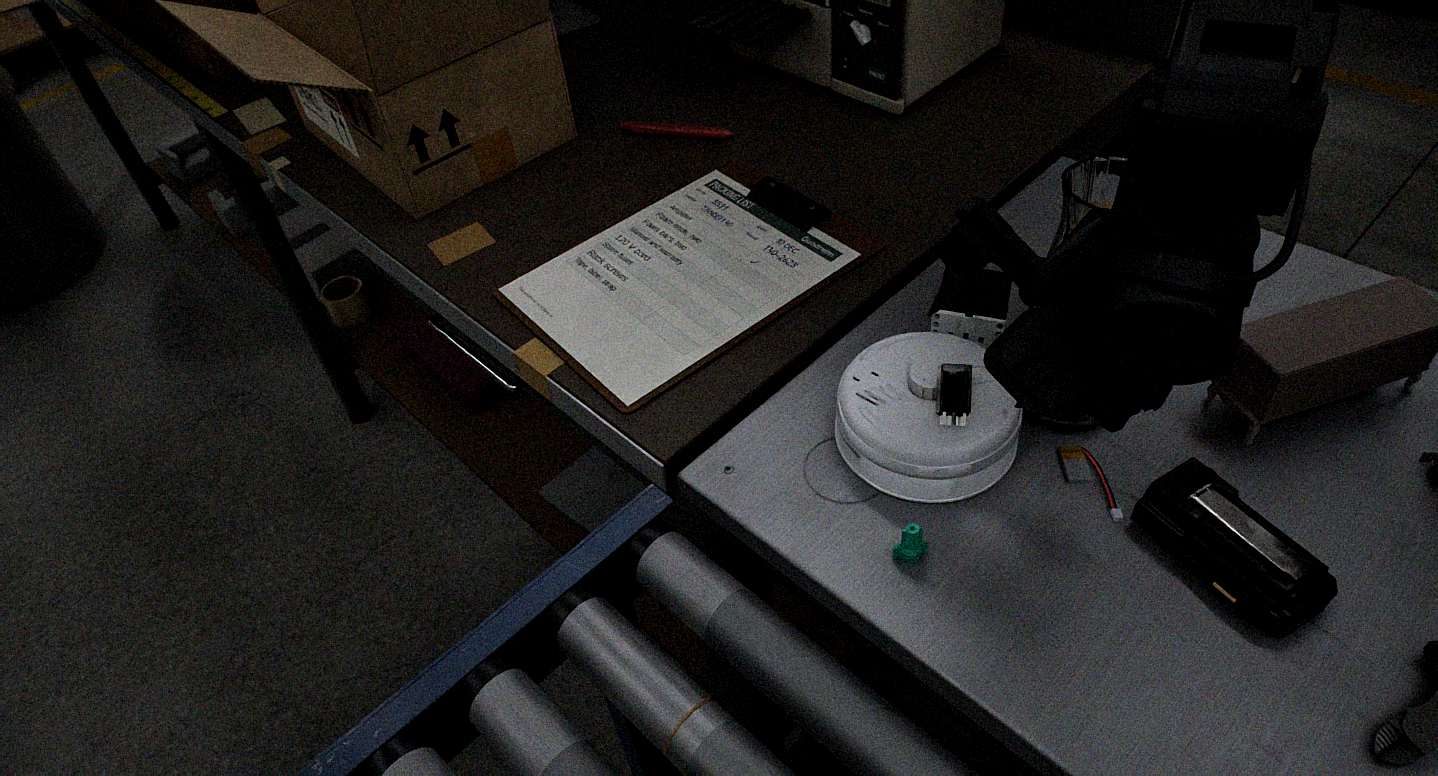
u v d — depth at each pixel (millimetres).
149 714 1602
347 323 1987
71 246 2527
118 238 2693
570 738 595
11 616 1779
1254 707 559
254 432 2066
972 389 691
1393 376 688
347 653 1647
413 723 659
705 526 778
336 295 2018
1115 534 653
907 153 1012
